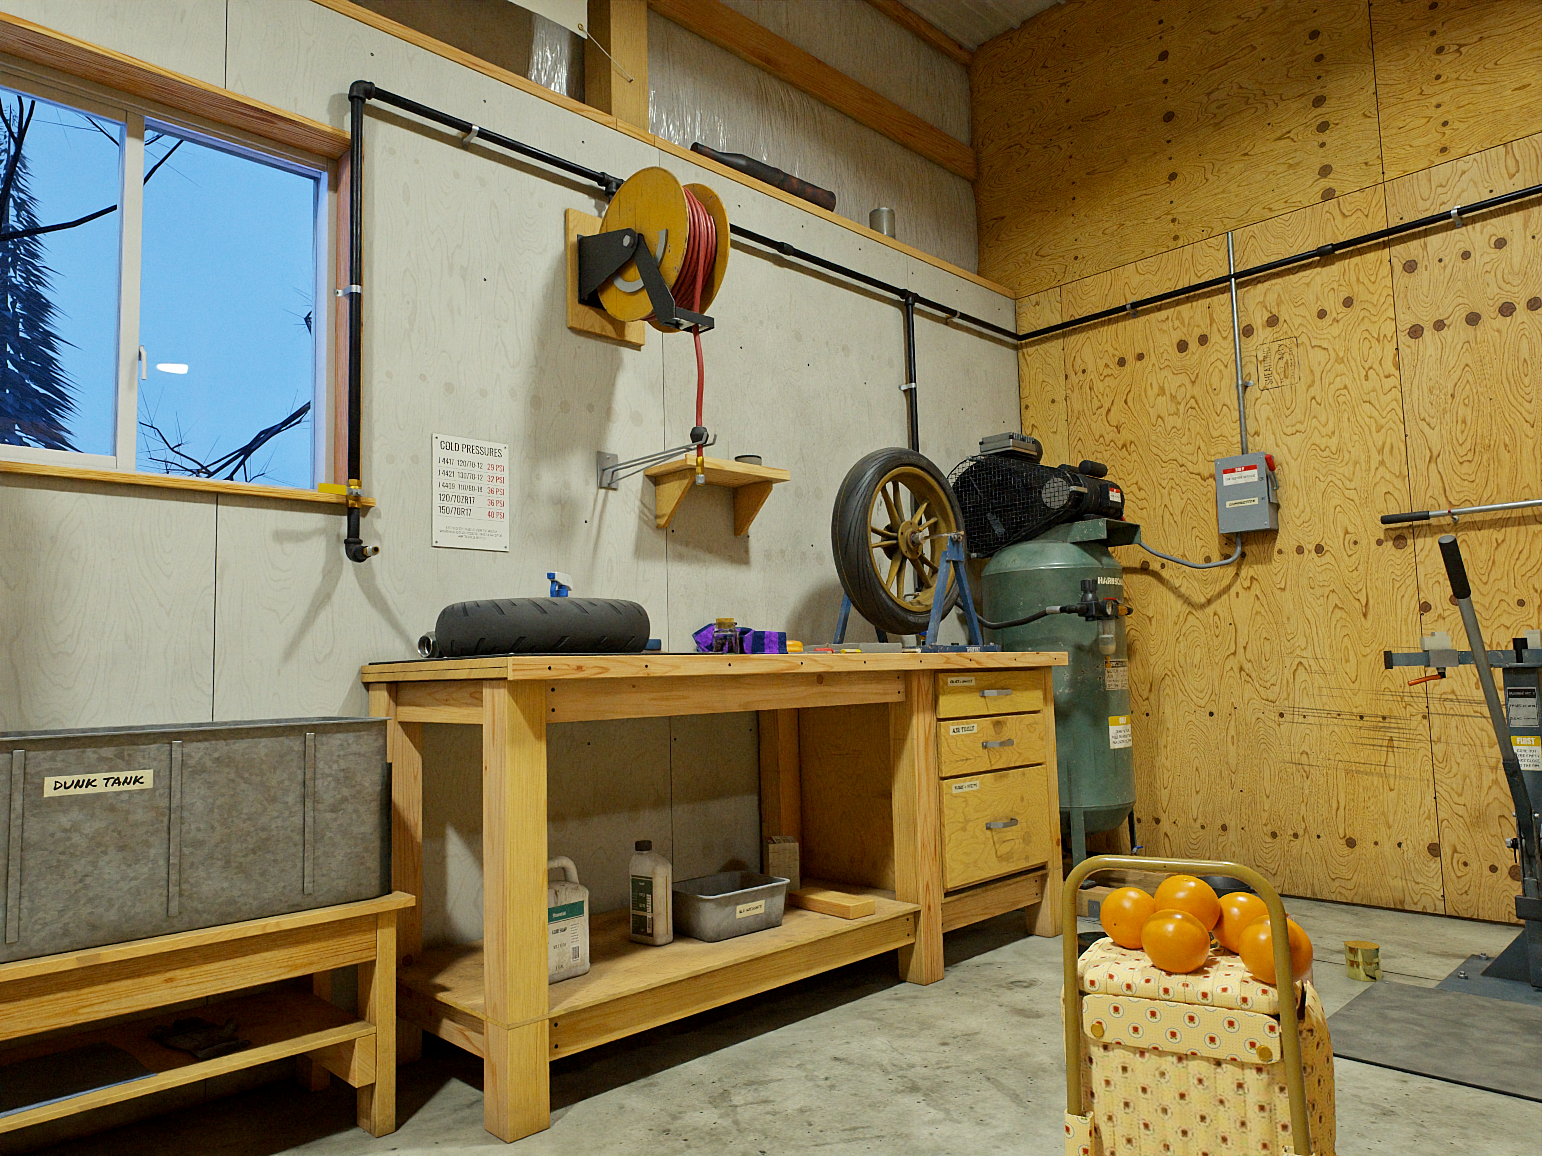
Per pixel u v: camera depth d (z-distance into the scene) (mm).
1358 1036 2259
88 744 1657
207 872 1761
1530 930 2569
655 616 2985
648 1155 1807
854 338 3727
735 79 3662
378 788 1982
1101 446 4202
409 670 2192
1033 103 4500
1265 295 3763
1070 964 1144
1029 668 3212
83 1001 1608
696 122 3511
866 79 4211
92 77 2181
